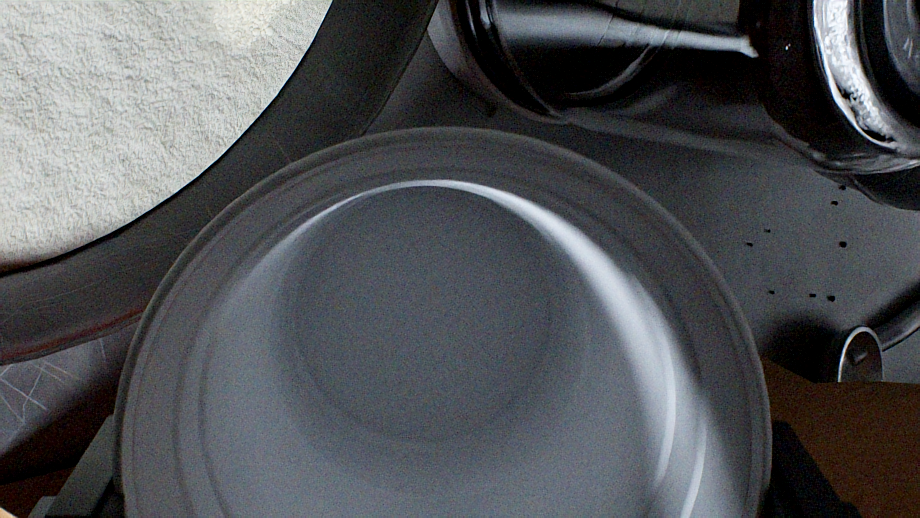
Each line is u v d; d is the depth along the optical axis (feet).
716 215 1.499
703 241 1.495
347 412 0.996
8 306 1.011
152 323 0.626
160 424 0.666
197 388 0.716
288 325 0.968
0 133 1.024
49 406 1.135
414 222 0.985
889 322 1.662
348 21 1.138
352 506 0.870
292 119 1.118
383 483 0.916
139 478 0.646
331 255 0.985
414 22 1.124
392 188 0.887
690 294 0.663
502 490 0.896
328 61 1.131
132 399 0.634
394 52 1.120
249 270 0.716
